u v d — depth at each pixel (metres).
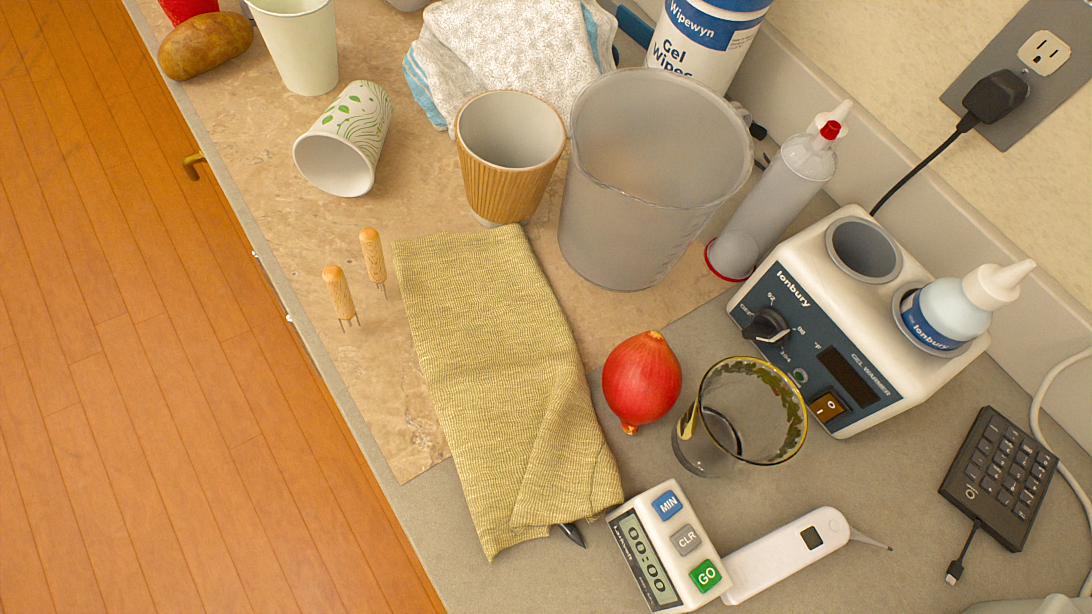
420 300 0.554
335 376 0.517
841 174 0.682
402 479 0.483
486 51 0.671
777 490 0.526
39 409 1.305
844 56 0.638
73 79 1.749
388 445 0.494
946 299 0.444
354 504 1.306
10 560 1.166
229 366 1.411
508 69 0.666
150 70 1.807
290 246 0.570
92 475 1.258
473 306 0.561
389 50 0.718
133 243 1.527
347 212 0.598
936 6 0.544
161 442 1.309
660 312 0.596
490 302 0.565
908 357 0.459
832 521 0.500
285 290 0.549
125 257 1.505
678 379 0.494
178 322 1.444
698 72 0.648
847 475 0.543
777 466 0.537
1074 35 0.469
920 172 0.606
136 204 1.582
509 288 0.575
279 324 1.480
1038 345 0.583
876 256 0.530
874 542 0.503
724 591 0.420
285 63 0.621
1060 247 0.547
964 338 0.448
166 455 1.298
